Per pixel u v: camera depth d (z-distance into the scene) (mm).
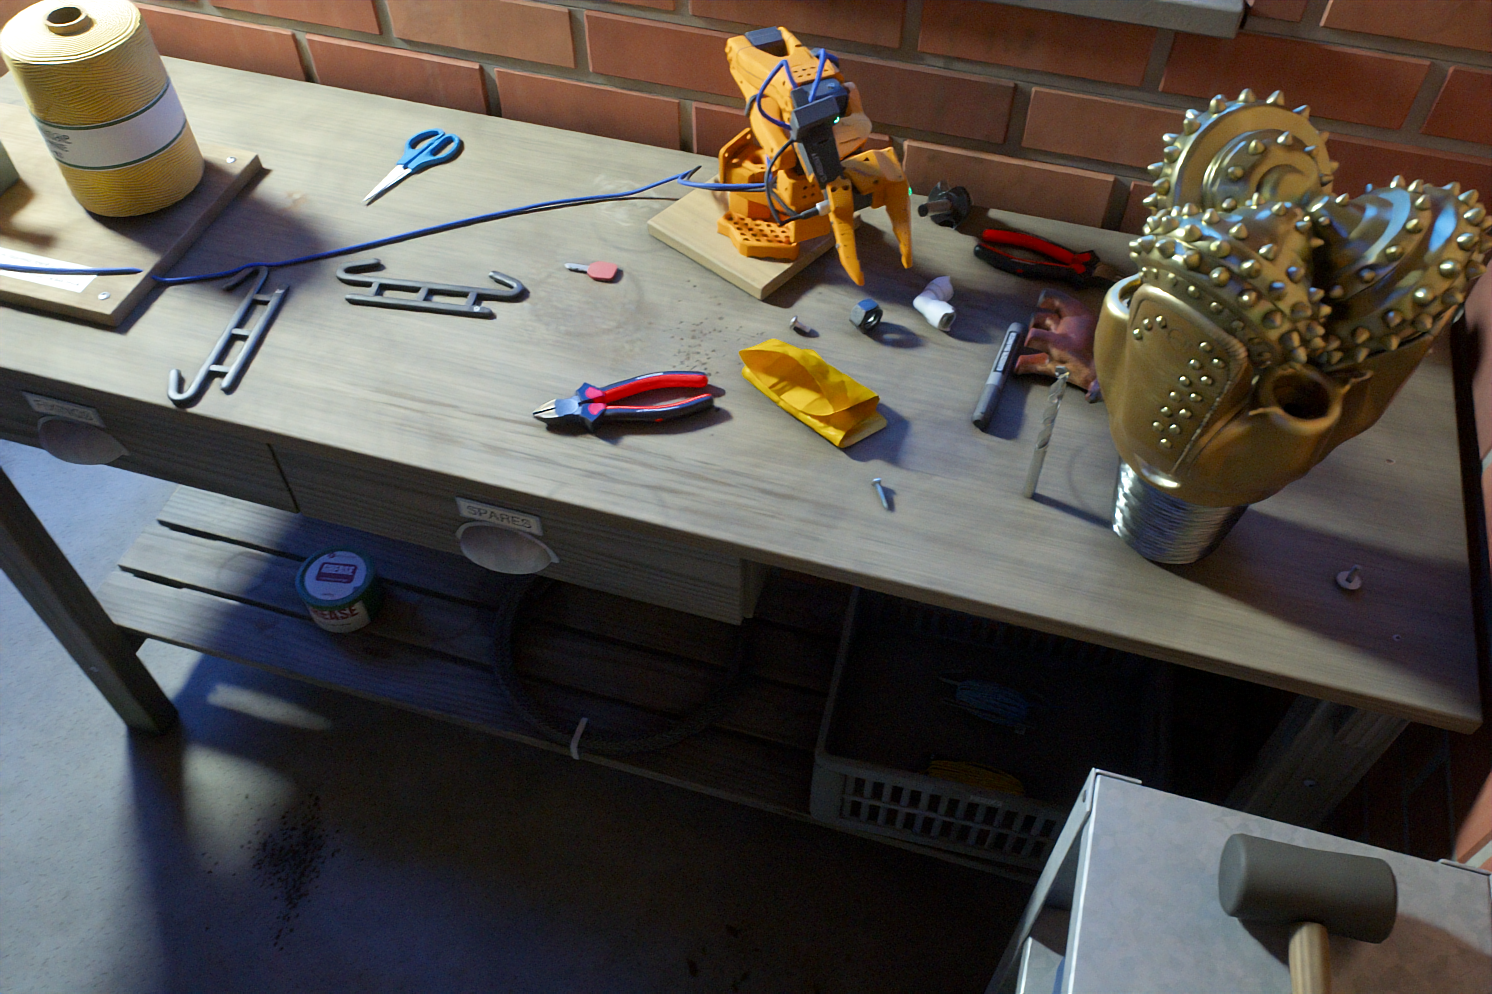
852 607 1538
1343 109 1118
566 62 1321
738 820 1796
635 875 1743
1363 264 747
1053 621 968
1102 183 1244
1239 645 952
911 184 1311
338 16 1362
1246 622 966
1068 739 1603
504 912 1709
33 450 2237
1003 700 1605
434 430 1088
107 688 1782
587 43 1298
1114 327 864
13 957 1666
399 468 1072
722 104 1308
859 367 1141
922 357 1149
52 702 1912
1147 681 1593
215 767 1844
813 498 1042
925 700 1638
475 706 1639
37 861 1751
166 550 1798
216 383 1122
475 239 1253
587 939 1686
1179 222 748
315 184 1308
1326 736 1026
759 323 1177
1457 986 811
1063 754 1589
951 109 1231
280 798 1814
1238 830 878
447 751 1863
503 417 1098
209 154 1310
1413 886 853
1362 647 952
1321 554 1008
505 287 1207
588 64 1319
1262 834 877
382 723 1892
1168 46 1123
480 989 1643
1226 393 769
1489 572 1014
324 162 1332
